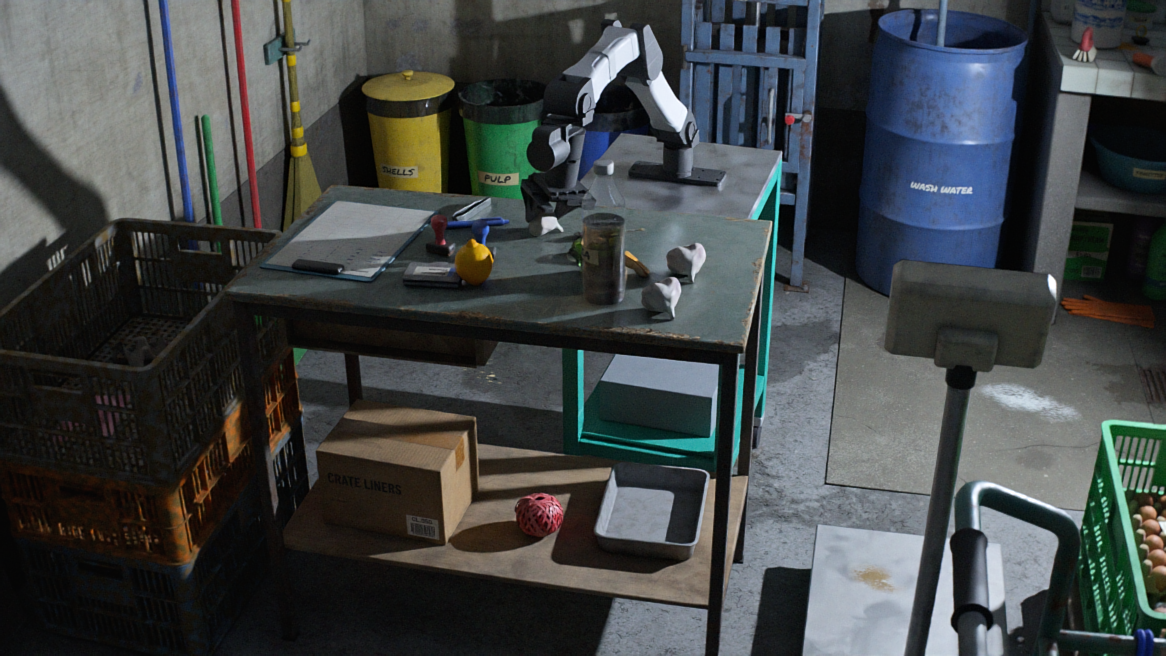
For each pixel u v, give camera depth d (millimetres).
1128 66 3419
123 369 2234
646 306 2166
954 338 1928
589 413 2974
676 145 2740
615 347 2148
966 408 2000
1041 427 3307
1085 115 3500
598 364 3617
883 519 2980
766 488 3095
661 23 4225
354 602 2727
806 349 3689
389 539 2548
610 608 2715
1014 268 4146
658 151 2917
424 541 2543
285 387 2842
